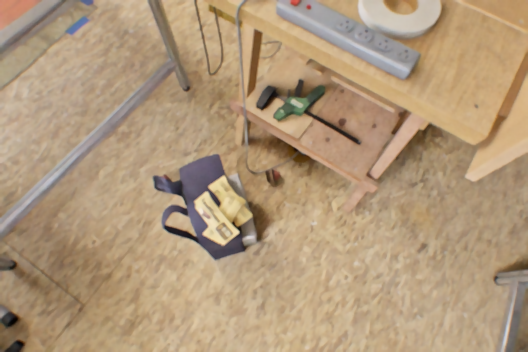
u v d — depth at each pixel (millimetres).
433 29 651
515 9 672
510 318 1135
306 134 1171
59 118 1523
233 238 1047
